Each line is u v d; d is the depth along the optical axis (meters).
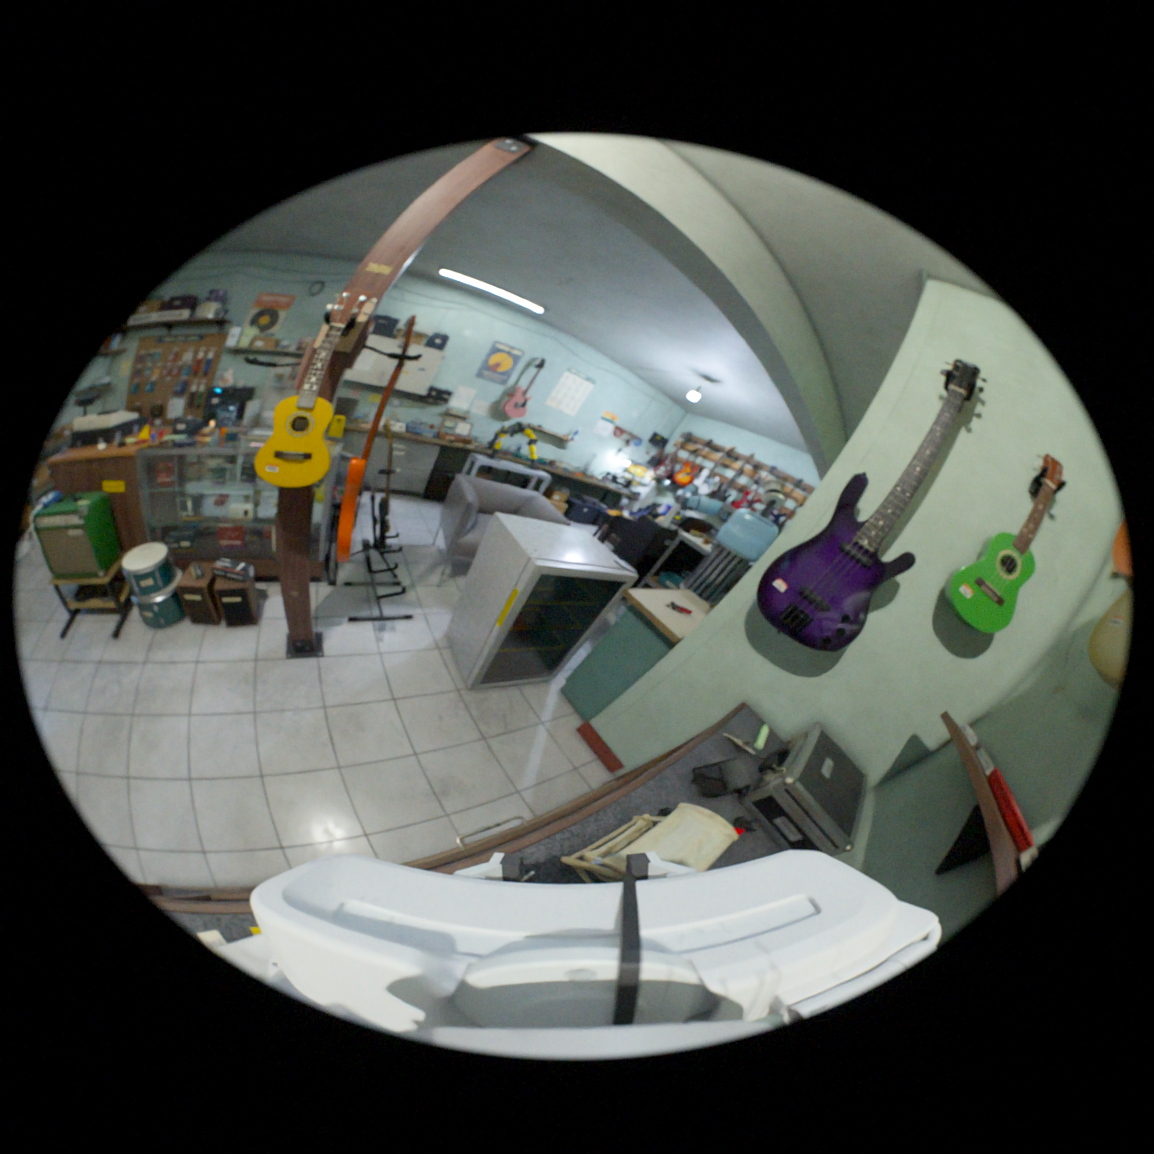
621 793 0.453
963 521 0.388
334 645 1.230
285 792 0.595
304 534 0.785
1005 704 0.255
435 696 1.283
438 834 0.746
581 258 0.963
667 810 0.442
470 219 0.529
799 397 1.365
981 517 0.342
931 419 0.380
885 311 0.397
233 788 0.478
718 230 0.330
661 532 2.314
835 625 0.591
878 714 0.561
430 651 1.498
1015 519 0.257
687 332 1.697
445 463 3.473
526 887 0.070
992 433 0.241
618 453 4.651
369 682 1.173
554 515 2.088
